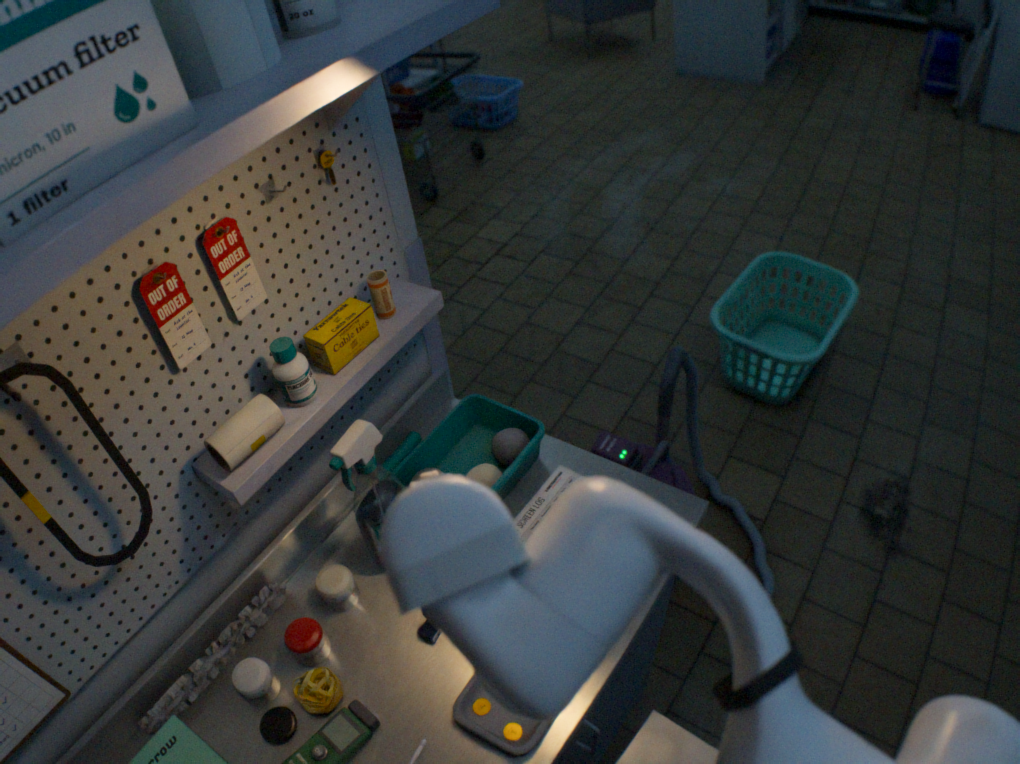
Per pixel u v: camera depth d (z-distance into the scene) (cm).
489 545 34.5
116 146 46.5
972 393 196.1
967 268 237.2
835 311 242.4
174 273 78.5
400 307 105.4
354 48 55.7
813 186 305.1
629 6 468.5
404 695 96.4
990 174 277.6
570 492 36.9
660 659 173.3
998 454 177.2
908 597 159.6
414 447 127.2
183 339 82.9
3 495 72.6
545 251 318.0
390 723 93.9
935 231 258.6
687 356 166.7
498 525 34.9
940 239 254.1
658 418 168.7
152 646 102.2
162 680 102.7
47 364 71.6
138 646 99.9
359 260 103.4
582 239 317.8
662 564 34.3
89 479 81.0
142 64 45.0
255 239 87.2
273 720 97.4
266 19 56.1
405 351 120.6
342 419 114.1
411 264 116.3
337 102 84.4
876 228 270.6
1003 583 150.2
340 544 118.7
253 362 94.8
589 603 33.5
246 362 93.8
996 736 24.5
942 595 155.8
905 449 191.5
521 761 85.1
